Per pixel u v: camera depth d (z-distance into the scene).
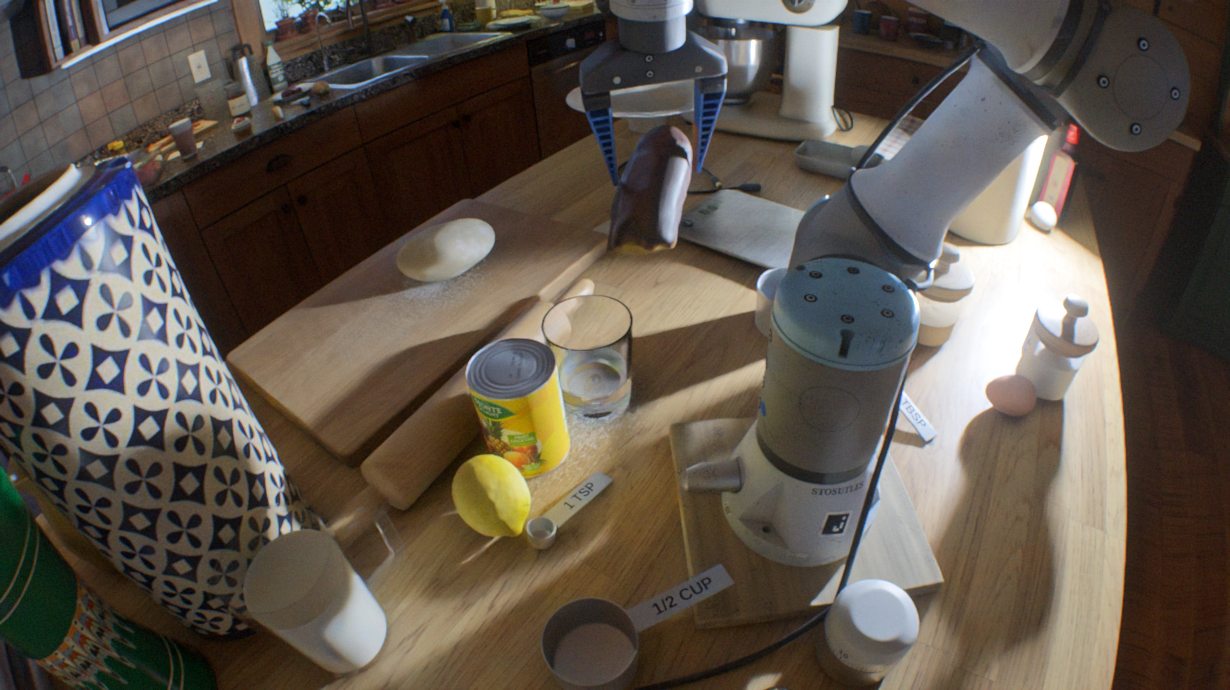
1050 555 0.401
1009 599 0.378
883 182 0.378
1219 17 1.311
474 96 2.265
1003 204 0.739
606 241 0.792
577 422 0.562
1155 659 0.963
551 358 0.483
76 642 0.226
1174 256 1.915
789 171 0.998
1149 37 0.173
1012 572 0.396
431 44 2.466
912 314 0.312
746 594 0.398
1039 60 0.212
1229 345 1.688
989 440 0.506
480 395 0.453
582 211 0.906
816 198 0.912
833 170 0.963
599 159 1.072
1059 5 0.190
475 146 2.369
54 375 0.213
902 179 0.367
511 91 2.416
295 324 0.679
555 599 0.419
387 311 0.687
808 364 0.321
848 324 0.307
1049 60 0.209
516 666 0.377
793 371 0.333
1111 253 1.873
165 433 0.283
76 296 0.217
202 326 0.339
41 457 0.222
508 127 2.484
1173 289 1.870
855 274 0.345
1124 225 1.781
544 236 0.805
